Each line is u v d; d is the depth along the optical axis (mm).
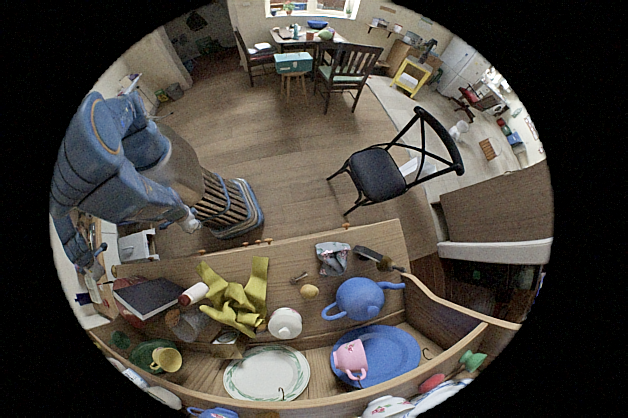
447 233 1379
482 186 786
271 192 1405
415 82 1476
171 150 366
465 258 987
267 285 452
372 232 485
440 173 686
